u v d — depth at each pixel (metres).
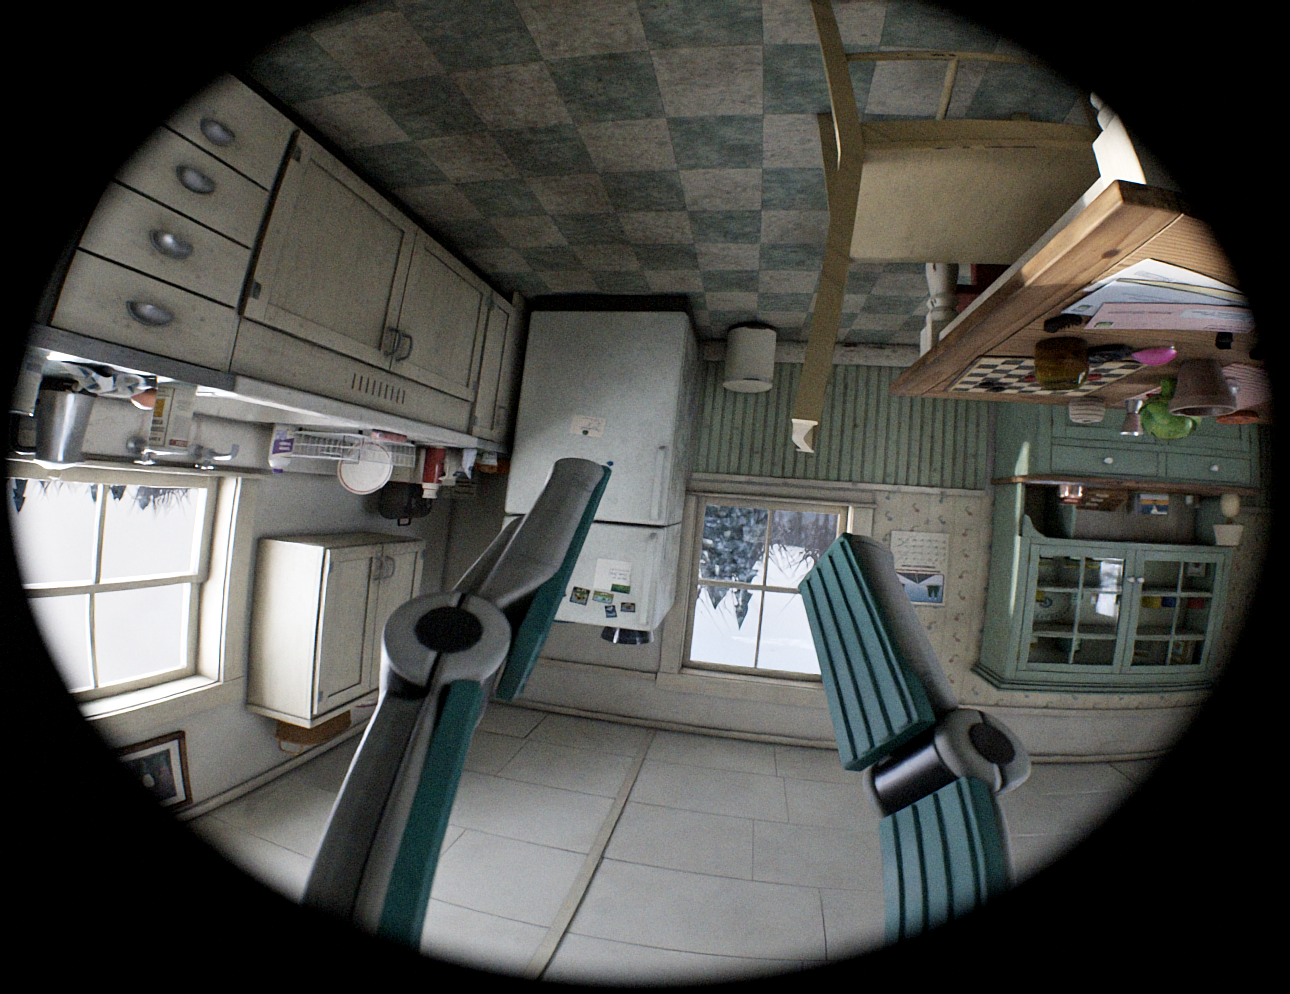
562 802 2.031
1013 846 1.711
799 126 1.217
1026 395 1.151
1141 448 2.154
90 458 1.258
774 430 2.932
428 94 1.167
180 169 0.877
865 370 2.869
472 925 1.267
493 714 2.860
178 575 1.642
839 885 1.557
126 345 0.861
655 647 2.921
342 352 1.432
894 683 0.091
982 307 0.742
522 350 2.613
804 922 1.363
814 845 1.808
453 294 1.950
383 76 1.095
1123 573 2.259
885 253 1.070
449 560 3.193
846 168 0.755
